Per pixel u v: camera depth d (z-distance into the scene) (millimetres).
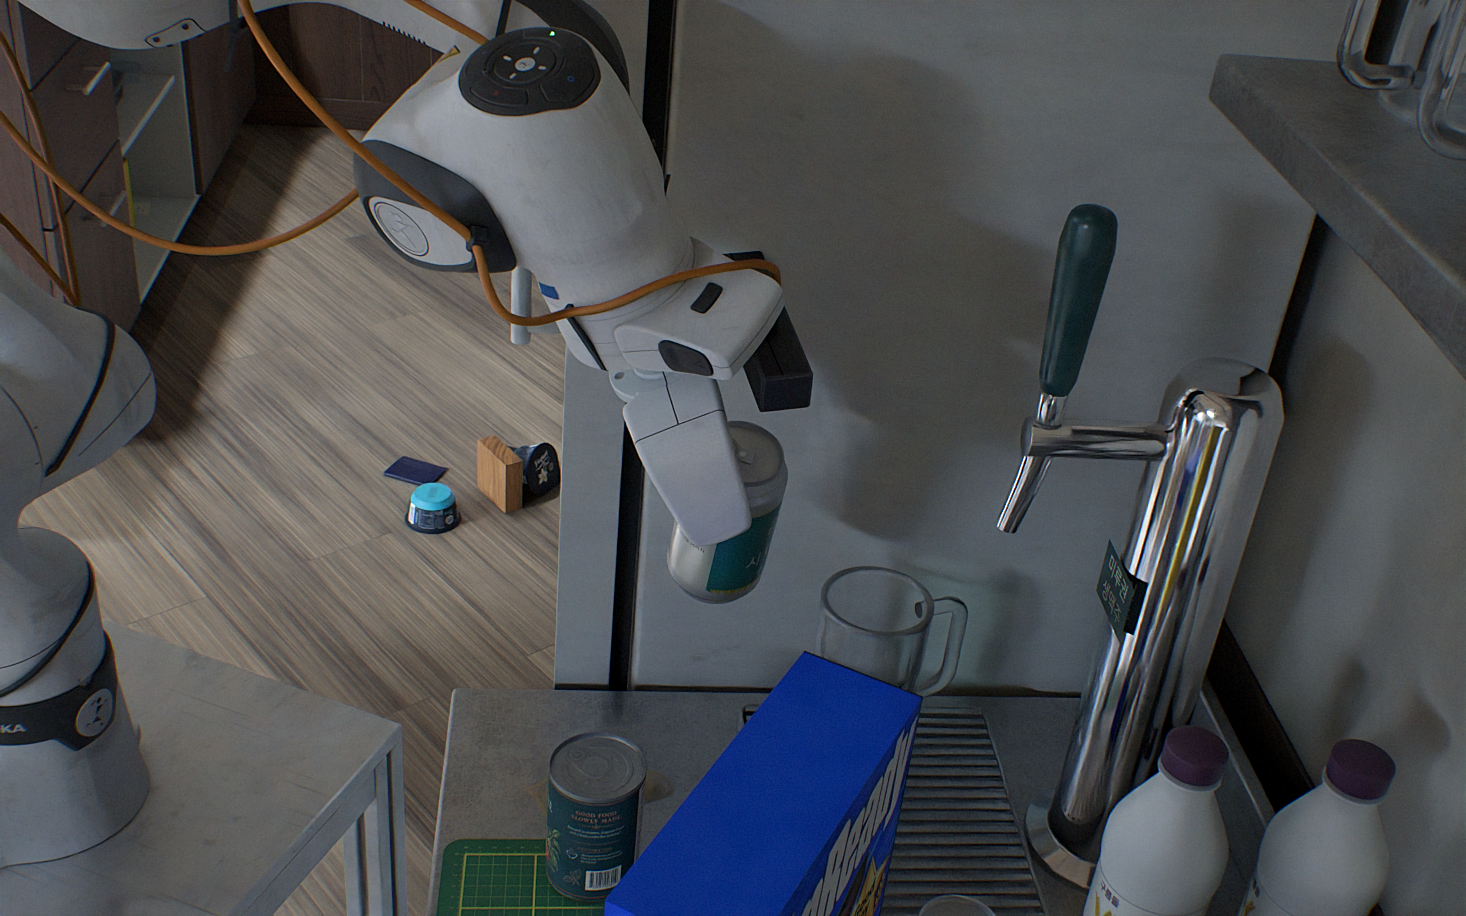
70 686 1138
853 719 824
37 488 1054
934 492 1245
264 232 3991
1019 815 1224
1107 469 1249
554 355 3598
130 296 3265
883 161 1091
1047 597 1313
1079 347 956
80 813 1184
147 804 1239
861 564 1276
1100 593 1105
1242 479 991
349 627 2704
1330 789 935
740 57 1042
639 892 709
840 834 769
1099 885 981
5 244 2771
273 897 1219
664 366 863
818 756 797
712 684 1329
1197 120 1096
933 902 979
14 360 1037
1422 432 1052
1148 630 1058
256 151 4429
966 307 1158
